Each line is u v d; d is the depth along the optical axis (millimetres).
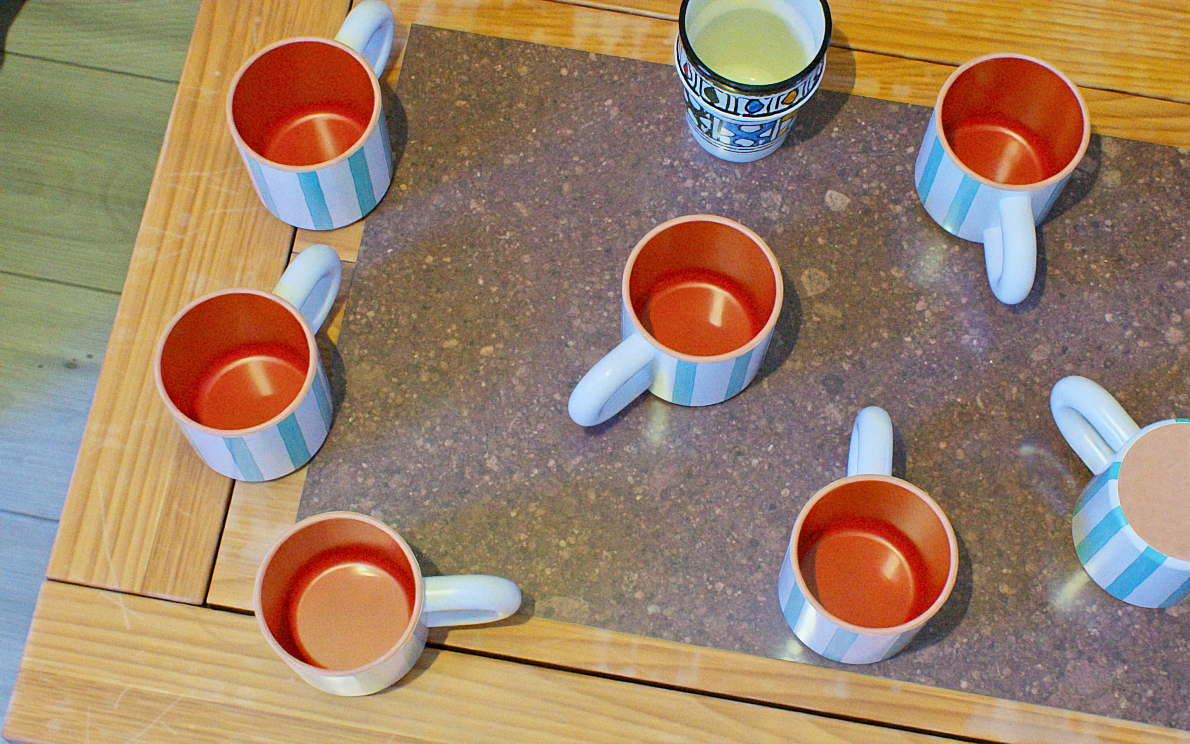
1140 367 1234
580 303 1243
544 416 1219
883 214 1265
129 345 1234
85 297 1692
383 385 1224
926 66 1302
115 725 1159
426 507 1199
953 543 1108
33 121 1745
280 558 1119
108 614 1180
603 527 1197
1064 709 1167
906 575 1182
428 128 1280
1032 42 1310
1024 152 1271
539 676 1171
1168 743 1162
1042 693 1168
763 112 1190
